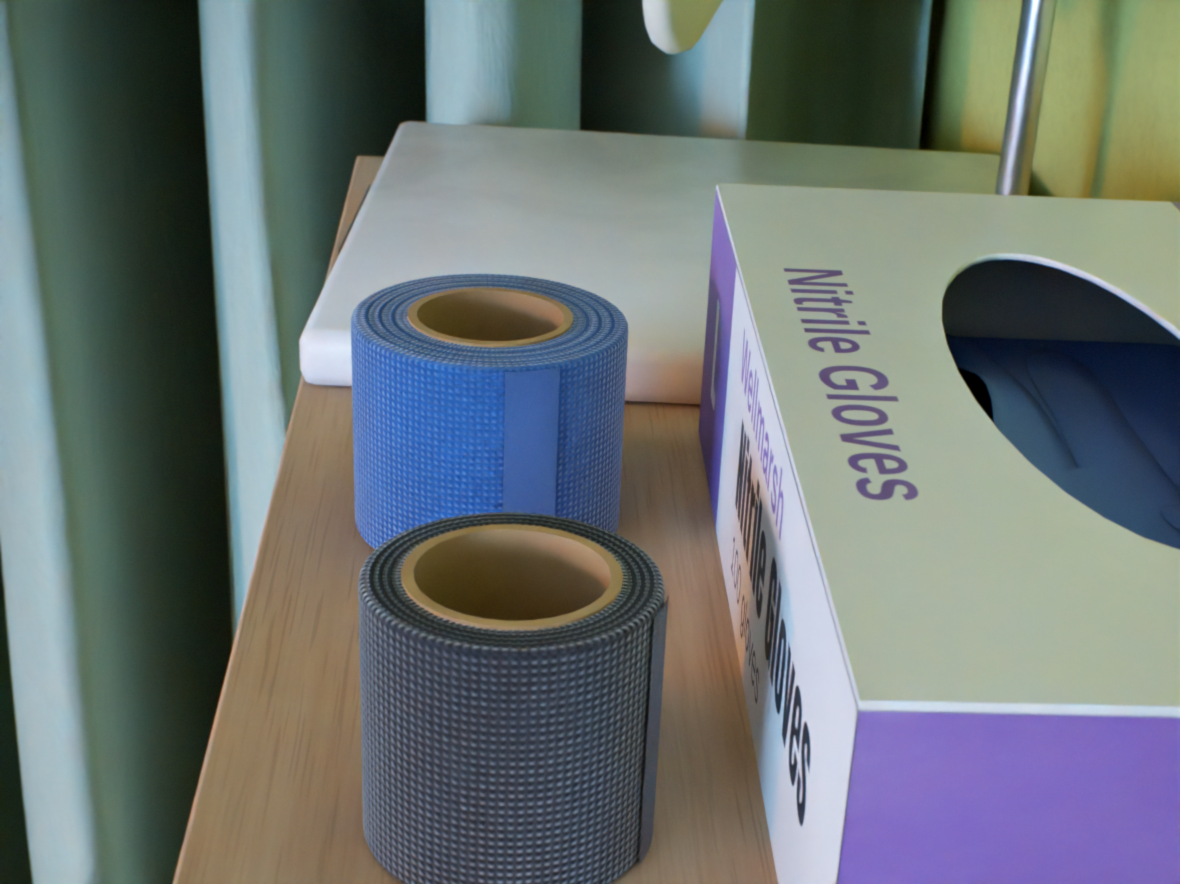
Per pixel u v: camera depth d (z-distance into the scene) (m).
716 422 0.448
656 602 0.306
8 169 0.719
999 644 0.268
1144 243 0.440
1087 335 0.485
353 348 0.410
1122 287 0.410
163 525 0.959
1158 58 0.556
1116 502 0.393
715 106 0.756
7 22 0.692
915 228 0.440
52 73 0.752
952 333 0.483
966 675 0.260
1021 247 0.431
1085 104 0.624
